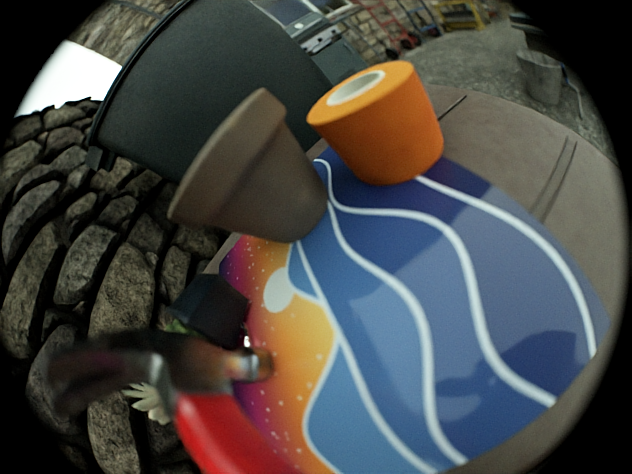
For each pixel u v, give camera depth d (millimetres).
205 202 86
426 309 75
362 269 109
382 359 78
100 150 216
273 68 269
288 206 121
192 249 584
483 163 75
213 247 659
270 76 281
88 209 276
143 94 194
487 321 52
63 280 151
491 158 71
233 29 174
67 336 111
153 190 553
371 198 127
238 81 267
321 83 321
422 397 56
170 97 231
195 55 189
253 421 104
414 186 106
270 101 85
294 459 69
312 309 120
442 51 919
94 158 216
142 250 415
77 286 179
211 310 130
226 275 233
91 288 218
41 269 103
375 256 107
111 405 113
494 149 70
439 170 96
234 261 233
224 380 69
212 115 299
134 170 509
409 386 63
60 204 189
